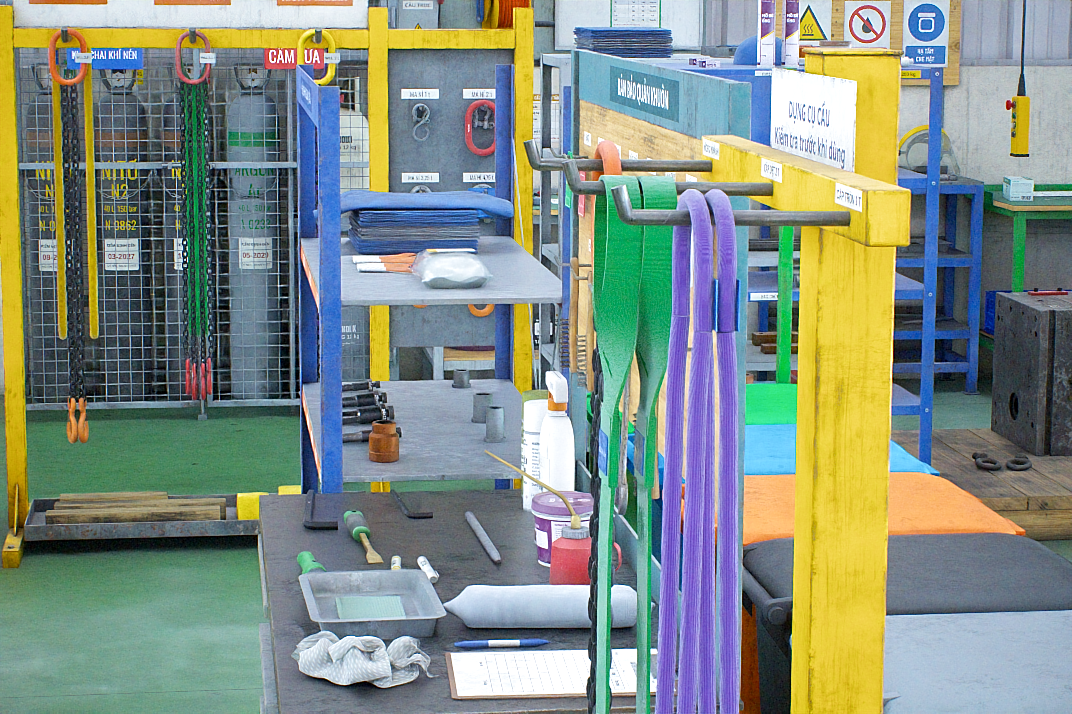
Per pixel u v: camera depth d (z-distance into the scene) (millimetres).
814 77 2427
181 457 9285
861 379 2459
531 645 3542
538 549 4041
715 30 11004
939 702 3155
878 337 2455
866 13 10860
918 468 4689
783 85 2555
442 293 4682
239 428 9881
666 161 2739
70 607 7090
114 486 8757
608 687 2485
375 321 7908
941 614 3566
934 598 3673
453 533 4259
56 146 7784
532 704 3265
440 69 7837
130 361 10019
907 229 2110
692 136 3444
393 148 7857
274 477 8925
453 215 5322
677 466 2222
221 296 10613
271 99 10365
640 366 2470
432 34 7788
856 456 2471
